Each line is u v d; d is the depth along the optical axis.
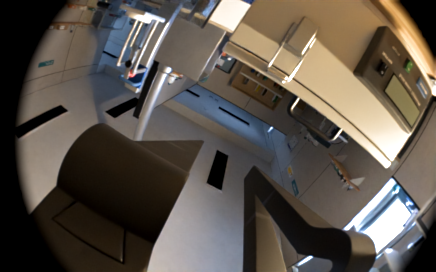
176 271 1.542
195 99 6.023
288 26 0.239
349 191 1.994
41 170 1.364
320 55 0.251
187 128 4.184
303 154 3.566
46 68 2.076
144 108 1.630
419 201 0.995
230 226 2.488
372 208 1.639
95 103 2.995
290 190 3.320
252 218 0.084
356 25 0.221
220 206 2.736
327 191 2.391
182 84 3.156
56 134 1.884
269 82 4.301
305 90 0.276
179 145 0.069
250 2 0.604
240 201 3.067
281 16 0.233
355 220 1.716
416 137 1.303
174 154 0.057
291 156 3.996
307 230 0.054
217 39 1.197
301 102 4.007
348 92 0.269
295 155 3.851
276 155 4.777
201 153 3.664
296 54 0.248
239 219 2.695
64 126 2.093
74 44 2.524
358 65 0.240
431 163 1.010
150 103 1.608
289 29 0.234
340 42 0.238
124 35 6.963
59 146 1.799
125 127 3.006
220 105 6.845
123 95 3.823
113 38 7.009
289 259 2.232
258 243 0.073
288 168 3.832
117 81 4.203
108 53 5.465
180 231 2.015
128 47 7.212
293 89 0.277
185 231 2.053
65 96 2.558
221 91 4.497
